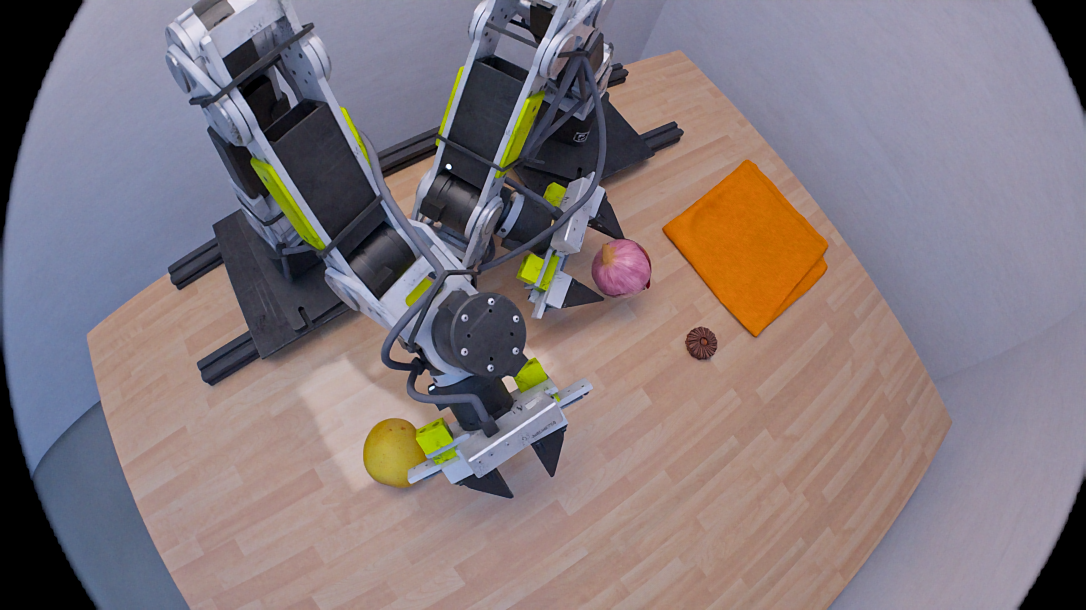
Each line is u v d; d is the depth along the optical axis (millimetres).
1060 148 548
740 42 1253
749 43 1229
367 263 388
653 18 1441
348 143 330
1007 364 855
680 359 708
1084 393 425
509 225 577
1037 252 734
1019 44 528
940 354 1136
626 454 641
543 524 585
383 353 370
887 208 1120
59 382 874
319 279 596
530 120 432
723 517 631
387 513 551
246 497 513
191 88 265
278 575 485
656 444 654
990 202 825
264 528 504
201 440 523
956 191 907
